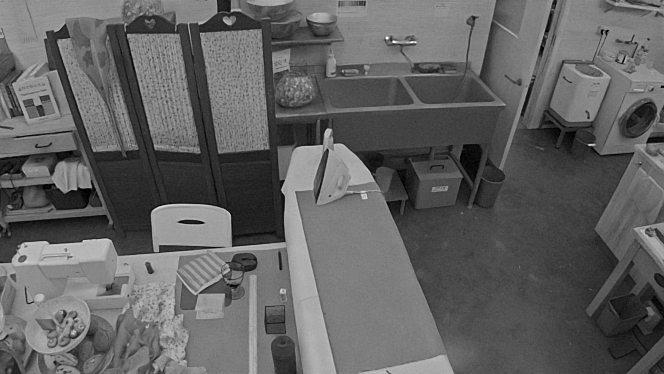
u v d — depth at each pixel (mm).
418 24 2845
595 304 2405
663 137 4294
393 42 2816
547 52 3781
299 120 2508
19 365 1191
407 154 3493
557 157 3871
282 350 1307
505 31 2944
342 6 2686
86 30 1967
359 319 1451
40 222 2996
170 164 2522
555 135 4191
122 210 2758
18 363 1187
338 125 2580
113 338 1501
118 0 2407
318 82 2834
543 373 2178
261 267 1824
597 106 3746
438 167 3196
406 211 3227
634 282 2593
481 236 3030
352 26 2785
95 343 1430
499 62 3083
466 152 3790
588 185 3541
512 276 2737
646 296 2475
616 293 2604
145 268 1790
